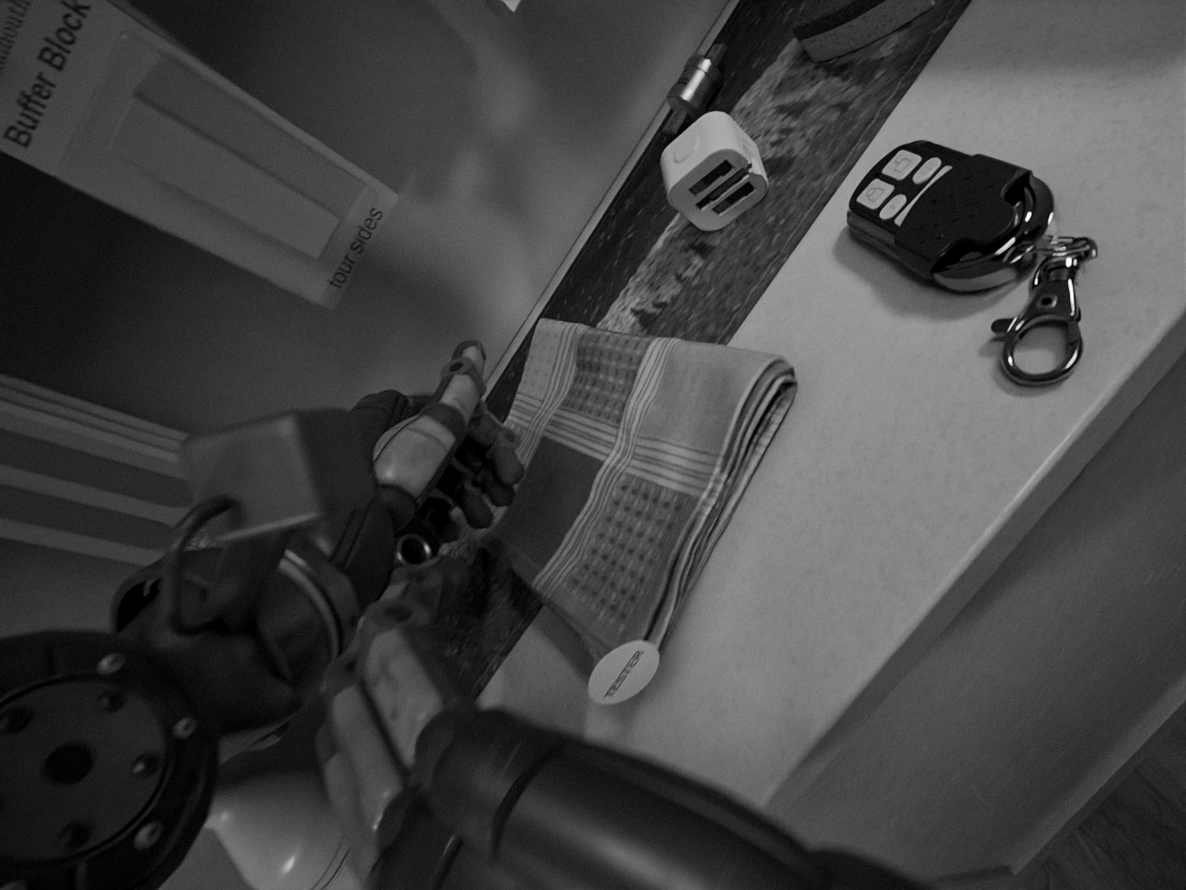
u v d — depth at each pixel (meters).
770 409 0.286
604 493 0.347
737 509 0.293
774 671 0.249
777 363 0.285
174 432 0.358
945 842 0.497
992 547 0.216
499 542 0.393
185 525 0.106
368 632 0.130
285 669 0.175
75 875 0.119
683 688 0.277
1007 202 0.237
